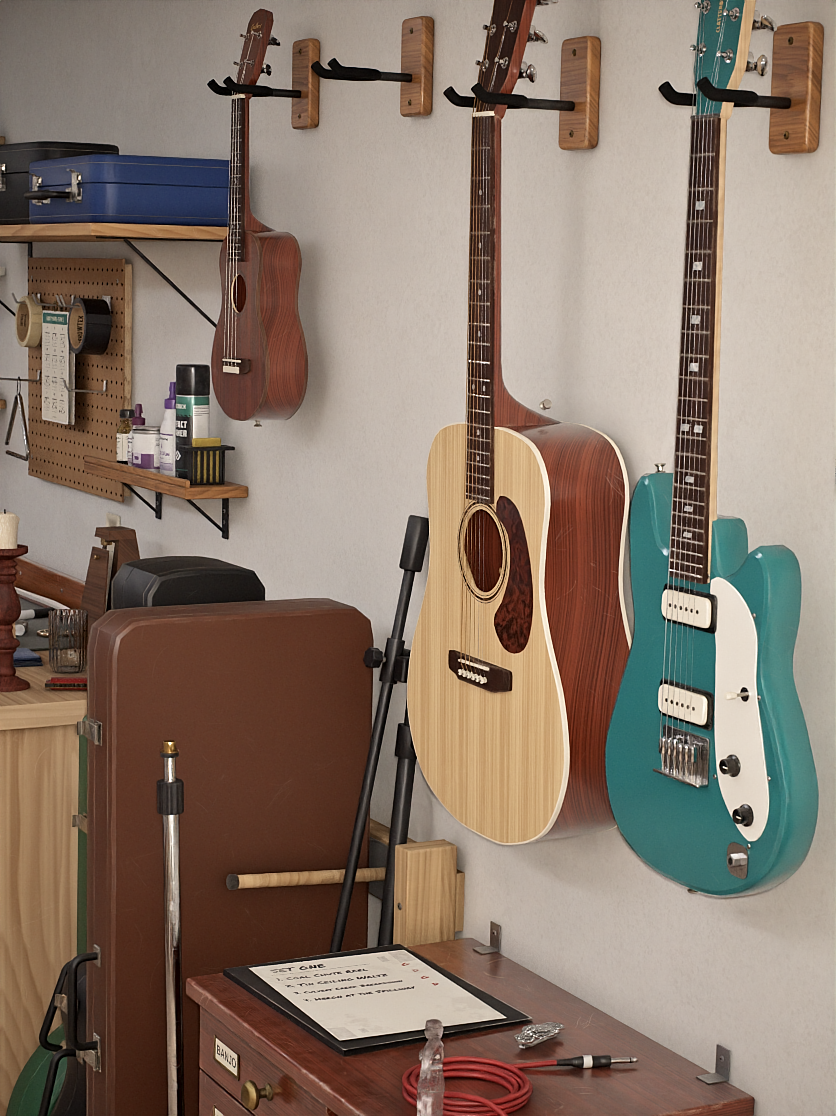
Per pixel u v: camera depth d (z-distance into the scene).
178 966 2.786
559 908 2.684
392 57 2.976
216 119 3.524
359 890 3.009
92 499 4.130
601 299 2.541
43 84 4.278
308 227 3.236
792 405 2.233
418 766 2.999
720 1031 2.393
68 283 4.129
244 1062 2.566
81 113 4.091
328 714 2.950
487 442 2.527
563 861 2.671
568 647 2.457
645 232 2.455
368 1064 2.404
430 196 2.898
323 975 2.683
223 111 3.498
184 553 3.728
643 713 2.302
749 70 2.117
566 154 2.595
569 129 2.551
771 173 2.247
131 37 3.845
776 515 2.265
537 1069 2.401
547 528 2.440
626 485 2.477
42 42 4.272
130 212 3.284
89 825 2.894
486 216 2.493
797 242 2.214
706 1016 2.416
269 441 3.394
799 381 2.221
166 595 2.961
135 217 3.289
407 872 2.848
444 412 2.889
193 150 3.615
